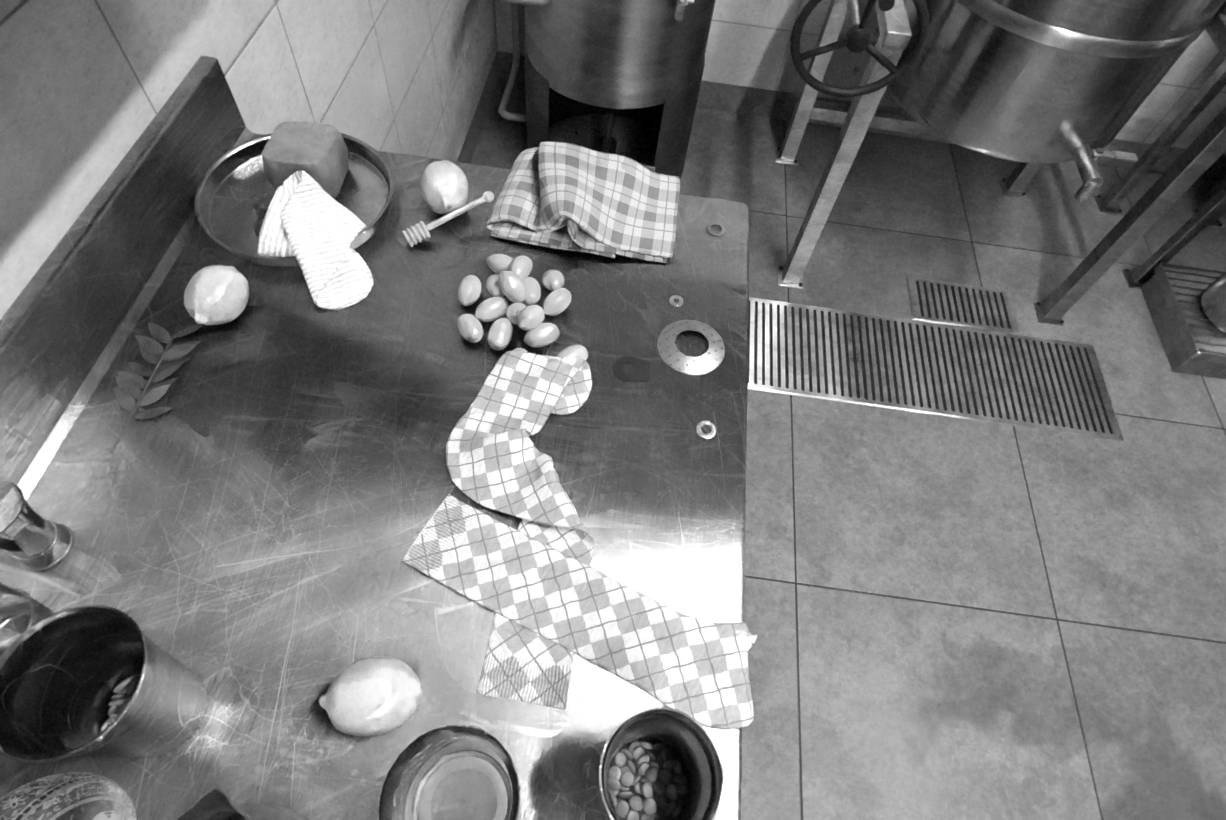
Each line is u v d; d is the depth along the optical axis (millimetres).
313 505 622
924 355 1854
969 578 1531
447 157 1871
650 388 717
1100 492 1674
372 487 635
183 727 496
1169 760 1361
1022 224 2169
